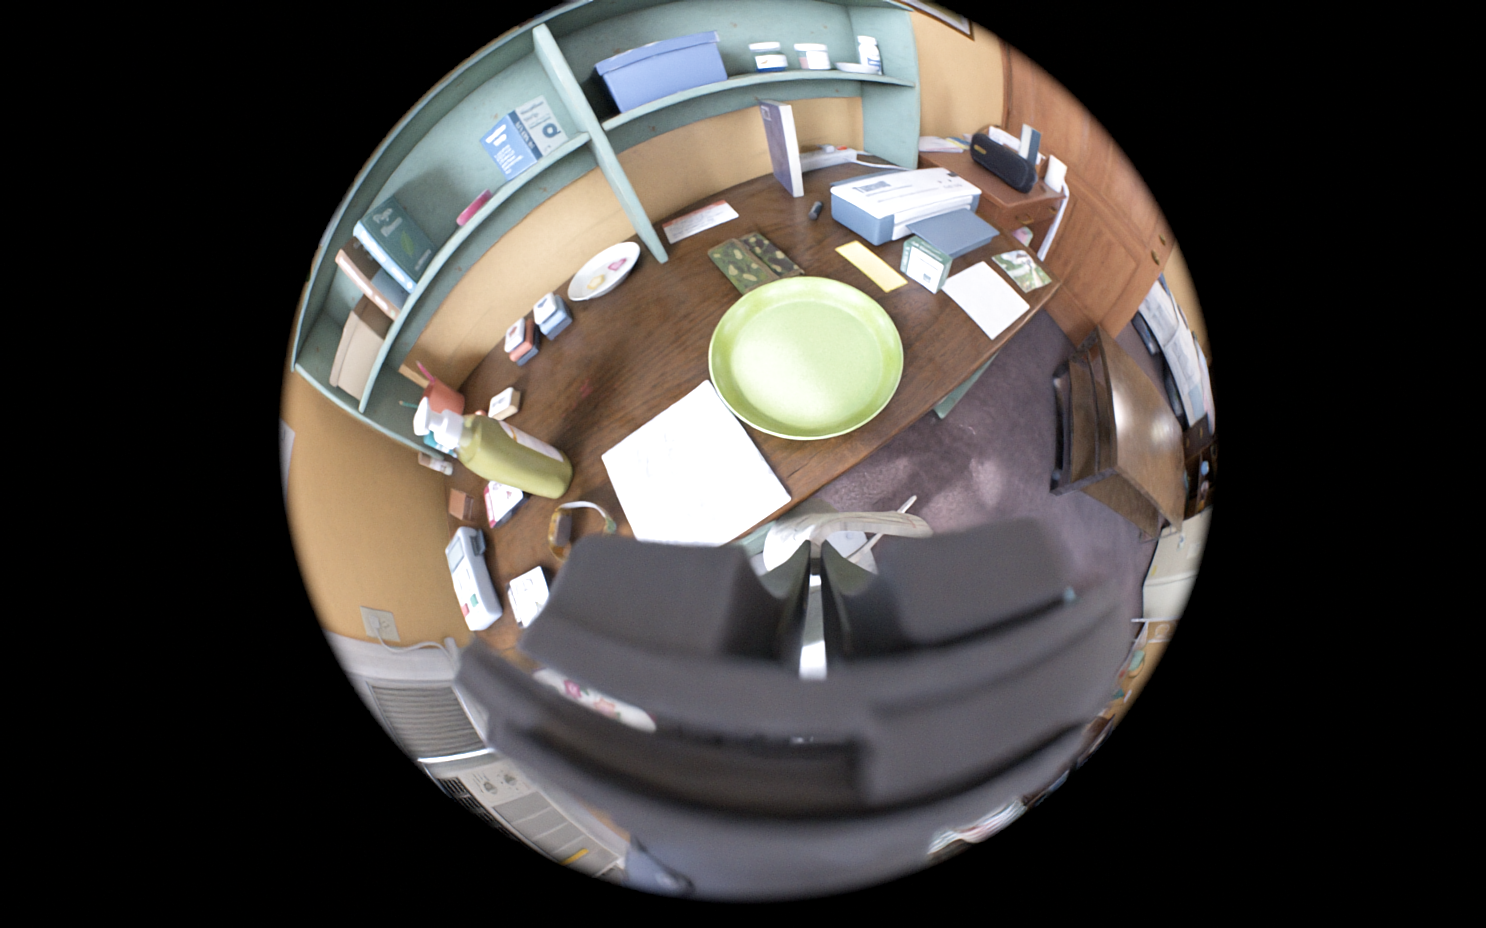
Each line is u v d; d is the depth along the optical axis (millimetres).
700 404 343
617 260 482
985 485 907
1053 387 937
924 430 1024
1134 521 460
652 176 446
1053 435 878
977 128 463
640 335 404
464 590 285
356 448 259
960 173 399
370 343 168
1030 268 329
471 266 336
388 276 150
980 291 330
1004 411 971
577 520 330
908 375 314
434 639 289
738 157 486
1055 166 278
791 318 358
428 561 417
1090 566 622
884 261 375
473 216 201
